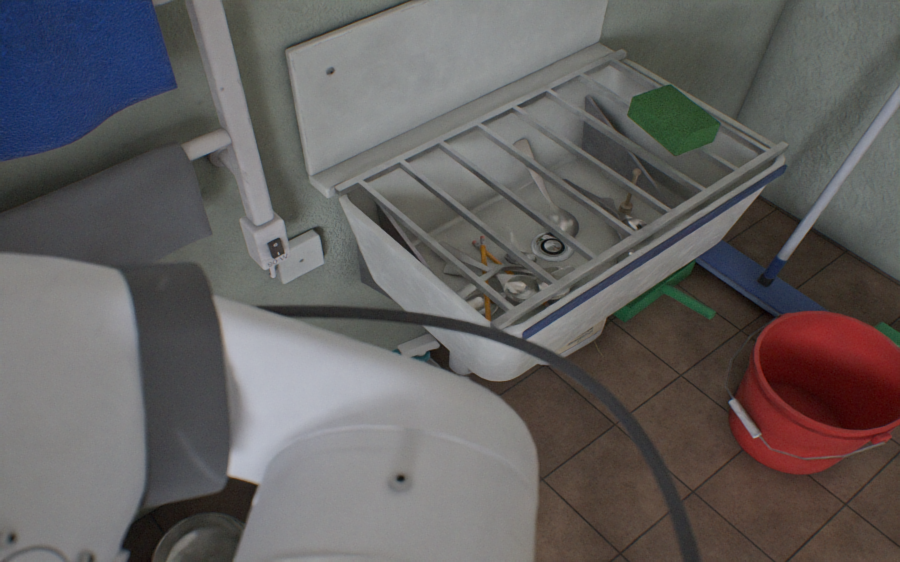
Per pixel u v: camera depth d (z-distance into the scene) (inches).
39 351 7.56
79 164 34.58
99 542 7.49
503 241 40.24
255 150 36.35
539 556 57.53
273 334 8.96
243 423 9.34
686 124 44.17
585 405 65.71
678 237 41.63
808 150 74.94
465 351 42.56
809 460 59.21
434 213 49.65
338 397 9.16
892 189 70.50
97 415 7.68
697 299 73.24
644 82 49.38
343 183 42.66
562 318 40.01
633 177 49.10
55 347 7.68
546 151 53.29
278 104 39.50
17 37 25.35
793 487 61.49
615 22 53.65
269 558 8.06
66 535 7.05
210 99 36.66
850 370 62.57
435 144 44.89
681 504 8.78
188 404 8.48
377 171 43.33
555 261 49.23
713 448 63.47
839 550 58.38
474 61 45.82
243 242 44.90
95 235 33.44
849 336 60.85
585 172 54.55
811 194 77.46
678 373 67.97
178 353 8.47
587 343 69.32
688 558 8.38
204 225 37.24
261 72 37.48
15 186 33.34
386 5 39.59
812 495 61.11
